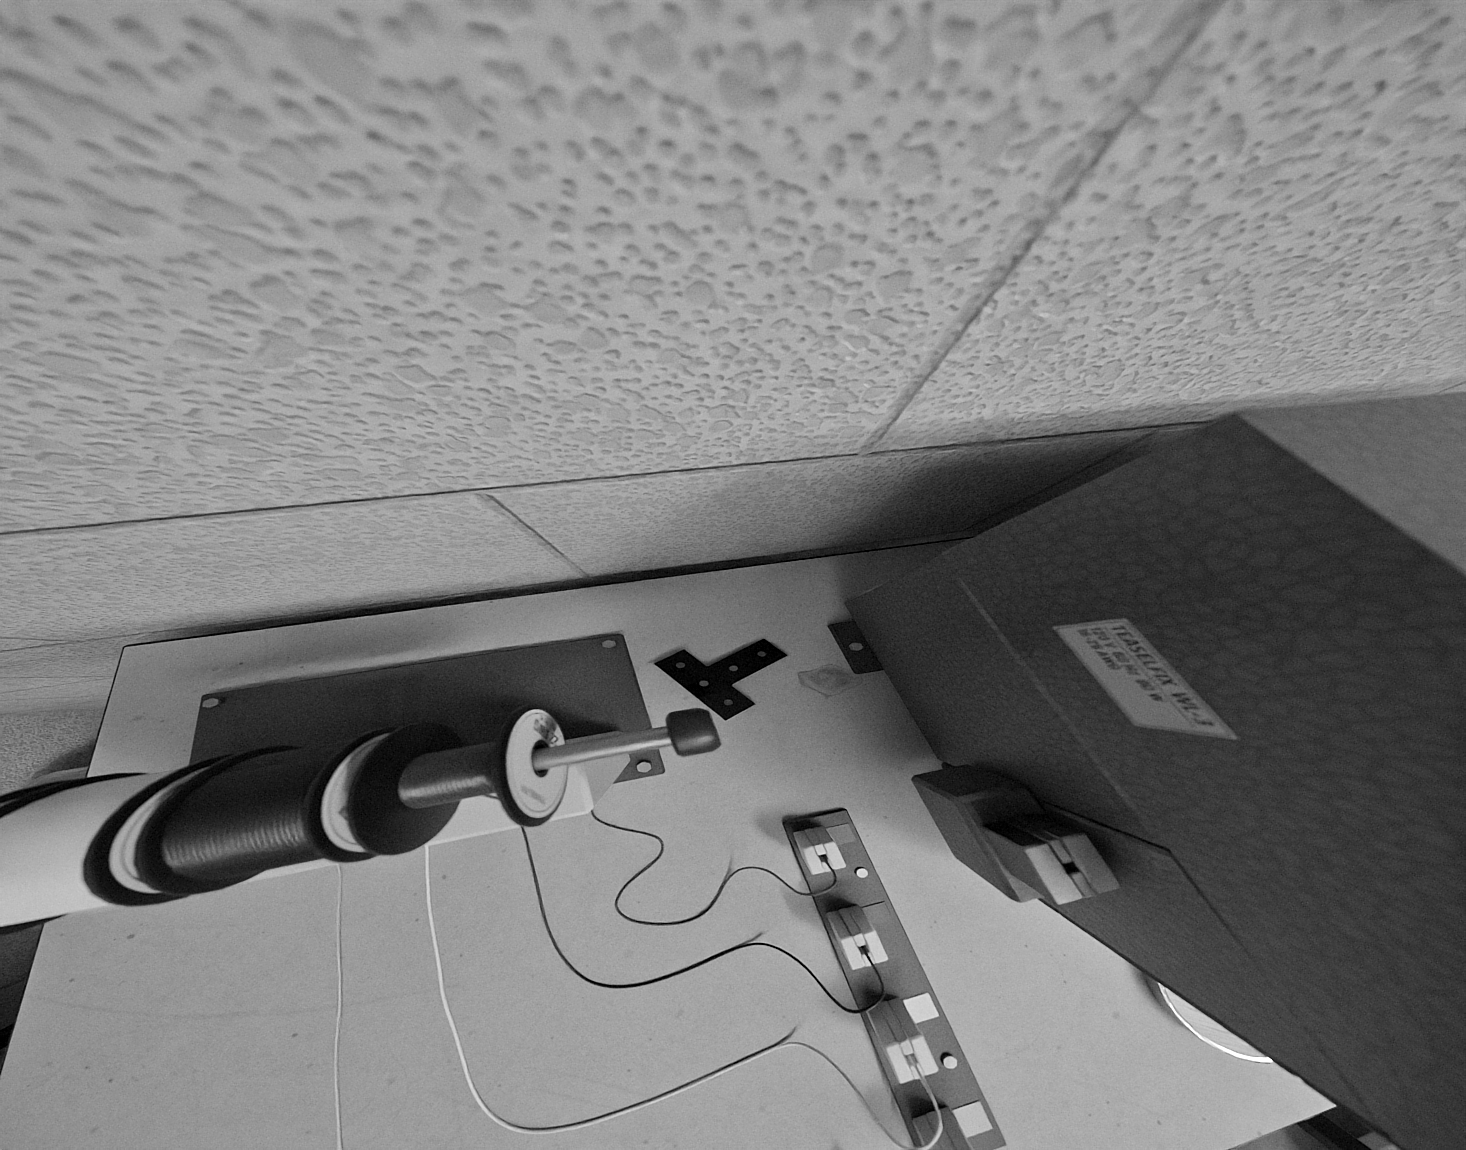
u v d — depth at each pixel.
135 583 0.247
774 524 0.329
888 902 0.269
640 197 0.090
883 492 0.296
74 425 0.126
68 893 0.120
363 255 0.093
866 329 0.139
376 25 0.062
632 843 0.279
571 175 0.084
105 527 0.183
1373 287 0.159
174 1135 0.207
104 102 0.065
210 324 0.102
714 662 0.345
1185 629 0.122
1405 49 0.086
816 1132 0.221
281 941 0.245
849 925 0.248
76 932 0.242
